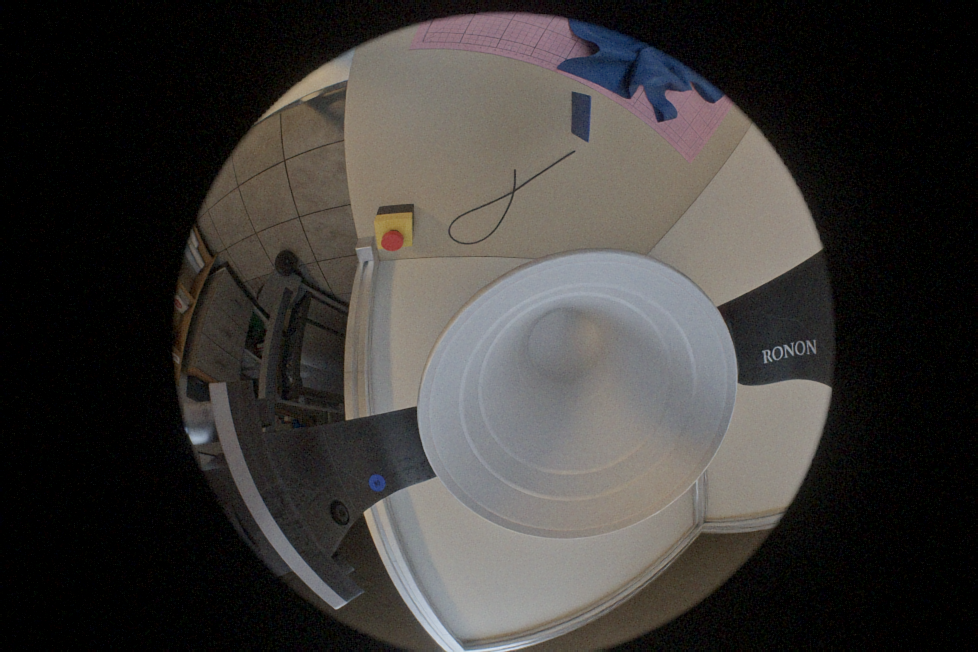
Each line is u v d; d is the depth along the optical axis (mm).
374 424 51
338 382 1242
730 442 334
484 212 408
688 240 453
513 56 108
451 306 449
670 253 528
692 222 420
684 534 313
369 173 253
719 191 291
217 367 499
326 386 1140
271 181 433
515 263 548
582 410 112
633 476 57
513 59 115
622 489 56
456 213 395
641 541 303
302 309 1060
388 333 389
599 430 90
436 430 52
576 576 248
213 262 412
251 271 803
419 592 158
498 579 229
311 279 1195
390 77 103
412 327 407
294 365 920
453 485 51
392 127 192
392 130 197
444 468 52
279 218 659
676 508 357
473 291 478
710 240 381
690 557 553
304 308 1072
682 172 304
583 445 86
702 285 442
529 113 217
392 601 620
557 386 143
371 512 218
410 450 53
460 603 180
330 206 799
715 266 387
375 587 759
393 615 427
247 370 990
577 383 142
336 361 1267
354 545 1519
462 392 60
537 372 148
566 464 77
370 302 375
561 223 470
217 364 502
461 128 229
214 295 459
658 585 462
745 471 251
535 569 252
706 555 447
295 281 974
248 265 745
